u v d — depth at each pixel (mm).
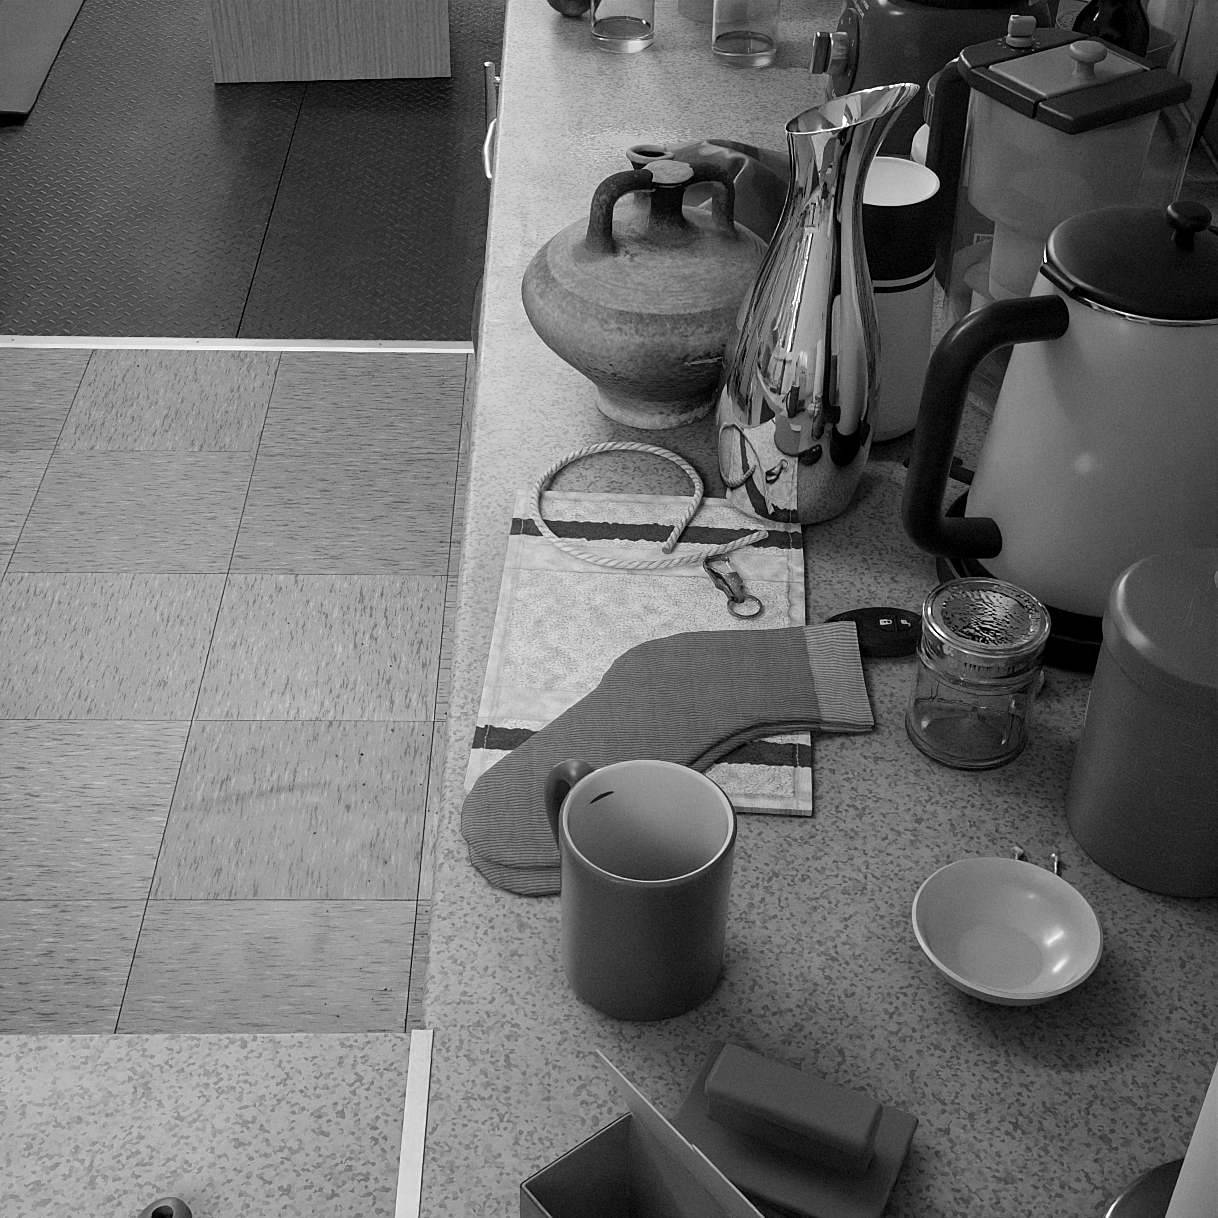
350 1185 794
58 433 2881
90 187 3534
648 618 1091
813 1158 791
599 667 1055
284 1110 823
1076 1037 863
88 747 2332
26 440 2864
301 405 2957
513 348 1336
